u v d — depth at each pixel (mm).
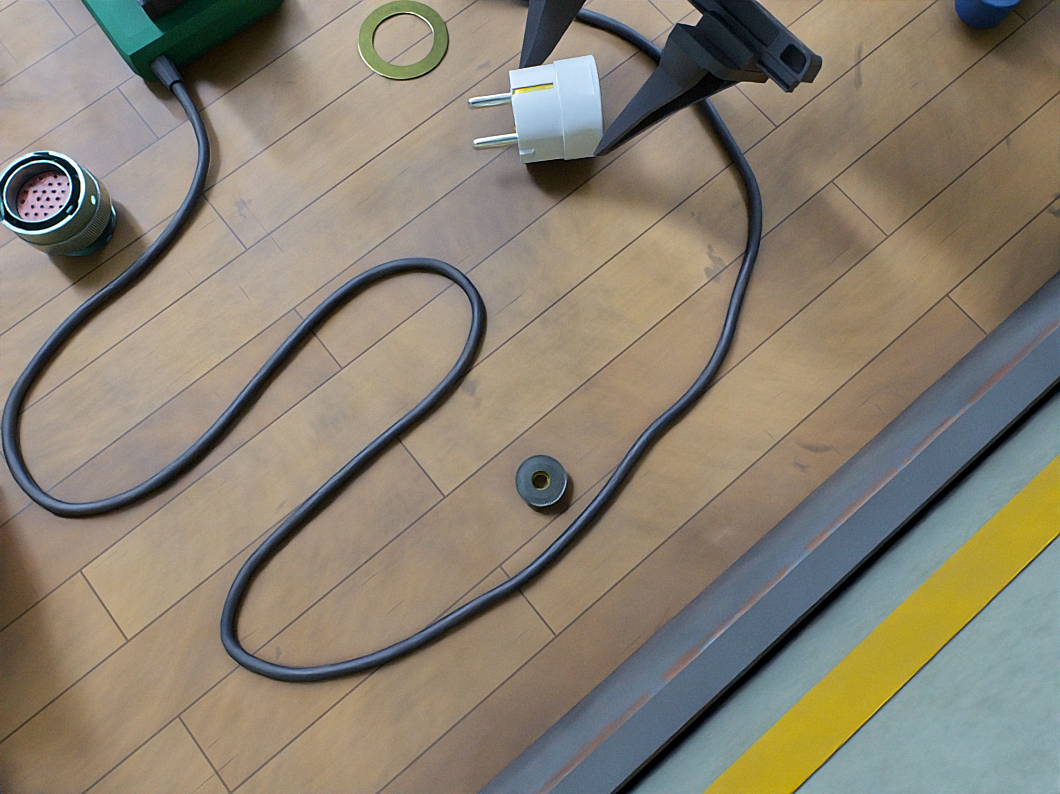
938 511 286
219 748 337
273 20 423
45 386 375
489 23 422
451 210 396
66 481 364
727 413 372
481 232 393
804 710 221
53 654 346
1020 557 204
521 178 400
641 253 391
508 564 355
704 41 310
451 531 359
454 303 385
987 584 205
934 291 386
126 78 414
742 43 309
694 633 292
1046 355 295
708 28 315
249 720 340
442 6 425
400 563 355
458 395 374
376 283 387
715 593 326
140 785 334
